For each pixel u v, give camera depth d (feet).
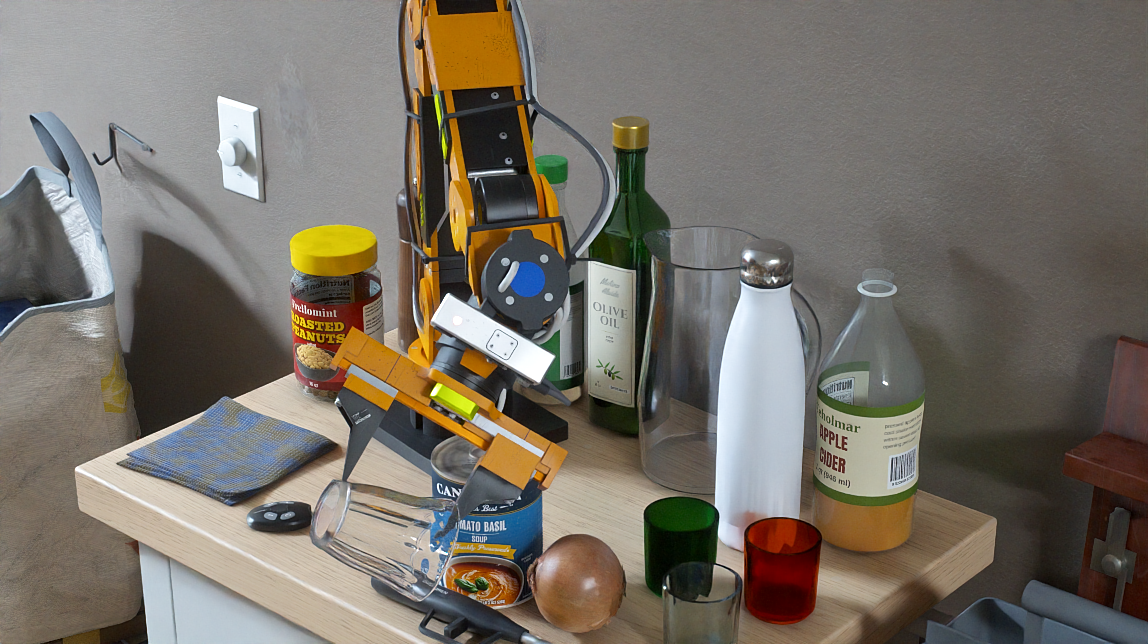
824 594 5.404
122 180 8.481
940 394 6.047
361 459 6.100
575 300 6.280
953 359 5.977
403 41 5.745
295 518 5.710
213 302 8.322
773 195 6.231
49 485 7.867
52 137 8.275
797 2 5.952
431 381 5.024
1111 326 5.594
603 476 6.000
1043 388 5.801
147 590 6.145
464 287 5.946
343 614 5.384
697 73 6.281
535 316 4.874
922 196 5.872
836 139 6.011
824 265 6.185
